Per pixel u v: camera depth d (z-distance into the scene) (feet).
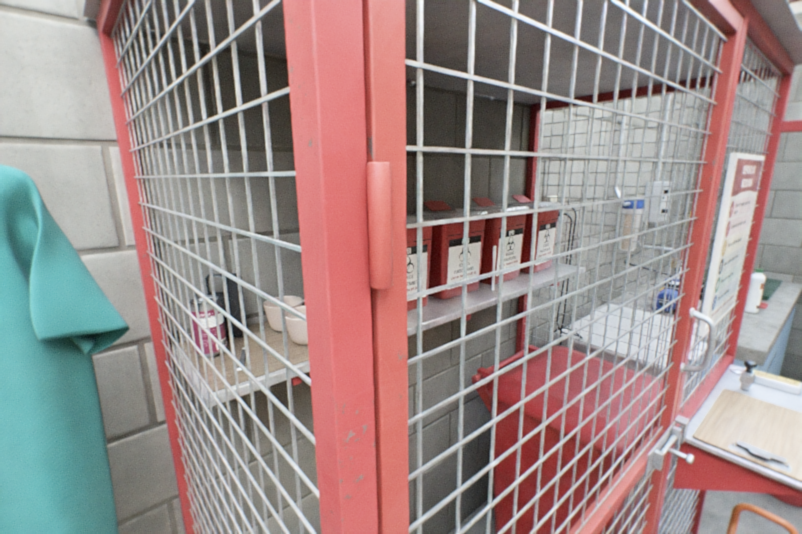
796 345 9.959
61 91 2.326
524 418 4.158
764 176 3.749
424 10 2.294
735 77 2.270
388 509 0.913
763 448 2.829
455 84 4.187
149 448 2.981
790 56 3.295
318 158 0.652
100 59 2.415
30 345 1.611
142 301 2.784
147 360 2.876
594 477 3.668
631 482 2.305
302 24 0.622
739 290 4.030
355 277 0.737
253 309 3.329
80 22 2.339
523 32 2.668
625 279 1.806
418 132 0.842
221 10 2.264
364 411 0.810
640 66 3.555
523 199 5.066
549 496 4.127
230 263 3.152
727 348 4.079
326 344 0.739
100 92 2.442
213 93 2.852
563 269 5.111
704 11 1.868
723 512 6.229
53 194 2.381
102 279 2.611
